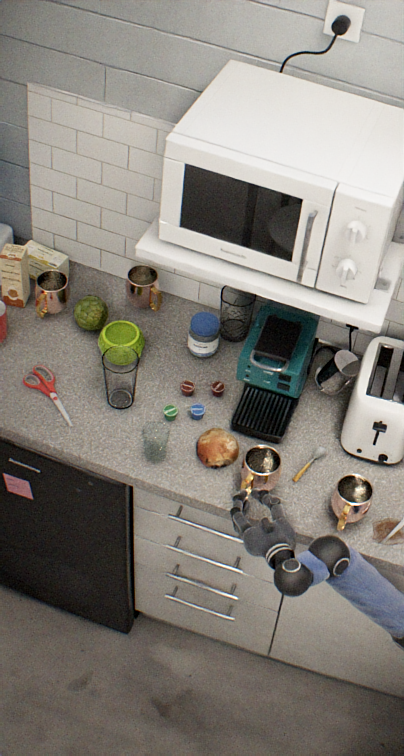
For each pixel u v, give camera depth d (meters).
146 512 2.263
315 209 1.816
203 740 2.486
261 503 2.038
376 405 2.193
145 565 2.429
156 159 2.326
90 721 2.445
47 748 2.349
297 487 2.194
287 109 1.955
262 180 1.801
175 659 2.664
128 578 2.442
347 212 1.804
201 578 2.400
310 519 2.132
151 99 2.235
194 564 2.363
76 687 2.514
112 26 2.133
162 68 2.175
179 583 2.445
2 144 2.421
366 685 2.579
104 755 2.378
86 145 2.347
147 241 1.956
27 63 2.246
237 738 2.515
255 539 1.891
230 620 2.421
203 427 2.267
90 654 2.607
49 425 2.161
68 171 2.412
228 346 2.489
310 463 2.256
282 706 2.624
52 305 2.384
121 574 2.414
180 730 2.493
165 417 2.254
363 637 2.406
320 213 1.819
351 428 2.241
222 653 2.716
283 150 1.839
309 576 1.810
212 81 1.981
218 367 2.426
